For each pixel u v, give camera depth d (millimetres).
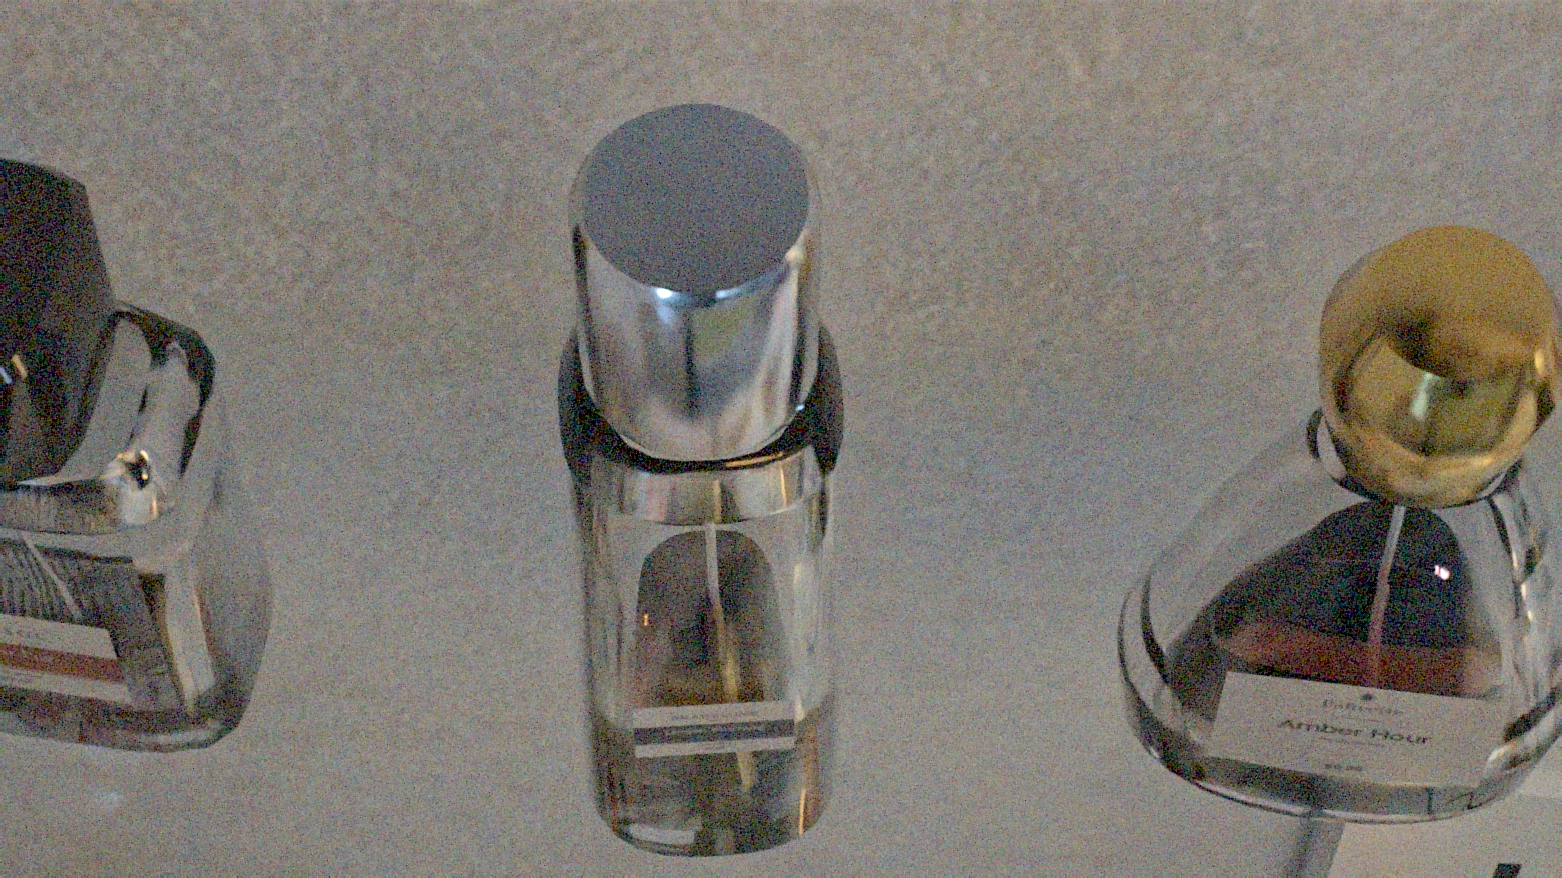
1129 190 502
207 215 524
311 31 483
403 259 530
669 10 473
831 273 525
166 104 500
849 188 506
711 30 476
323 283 538
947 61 478
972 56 477
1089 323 532
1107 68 477
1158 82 479
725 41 478
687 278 371
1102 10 466
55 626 457
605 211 375
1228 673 449
